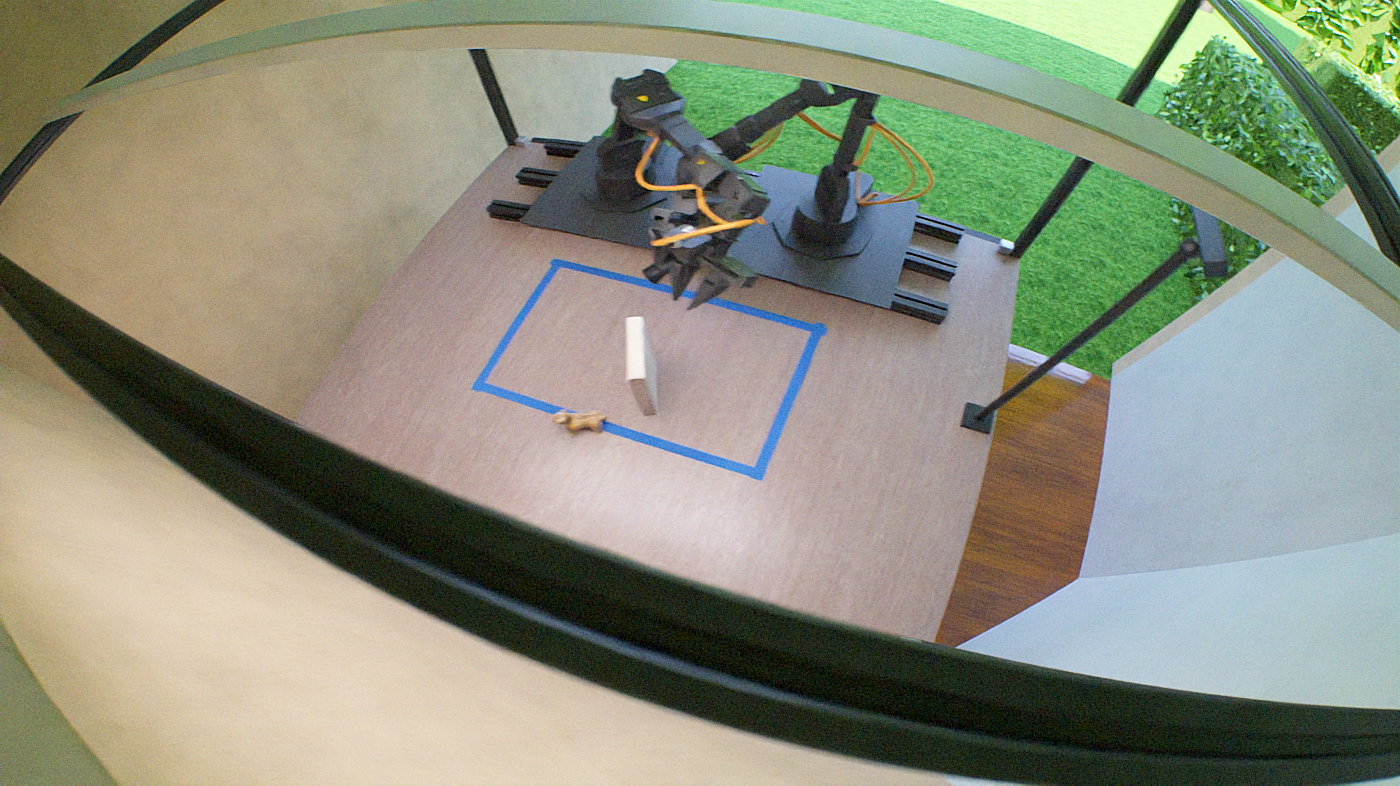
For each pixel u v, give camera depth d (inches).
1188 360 54.96
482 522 4.16
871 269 43.13
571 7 6.51
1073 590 58.52
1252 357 42.85
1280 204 5.26
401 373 41.25
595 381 41.00
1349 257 5.00
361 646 18.97
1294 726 3.22
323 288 52.14
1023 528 65.26
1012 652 48.00
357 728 12.12
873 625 34.31
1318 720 3.20
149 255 29.75
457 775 12.16
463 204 48.61
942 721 3.80
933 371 41.60
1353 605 18.35
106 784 3.90
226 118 30.32
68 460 16.02
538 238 46.56
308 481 4.52
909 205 46.21
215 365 41.44
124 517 15.70
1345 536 25.20
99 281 25.79
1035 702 3.60
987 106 5.88
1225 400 45.96
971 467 38.59
